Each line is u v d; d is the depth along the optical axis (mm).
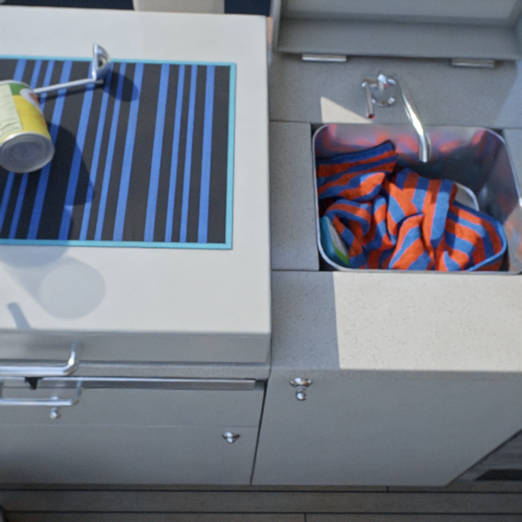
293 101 1154
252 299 836
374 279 975
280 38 1199
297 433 1229
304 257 989
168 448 1318
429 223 1114
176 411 1113
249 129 983
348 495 1685
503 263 1123
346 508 1669
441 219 1105
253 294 839
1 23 1076
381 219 1137
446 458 1396
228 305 830
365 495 1687
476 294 970
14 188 904
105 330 806
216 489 1678
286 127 1122
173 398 1055
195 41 1076
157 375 917
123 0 3161
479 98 1179
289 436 1246
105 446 1303
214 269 856
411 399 1064
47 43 1057
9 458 1381
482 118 1154
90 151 944
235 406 1091
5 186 905
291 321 933
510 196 1100
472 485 1713
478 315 953
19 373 811
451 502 1689
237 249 873
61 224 877
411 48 1203
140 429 1203
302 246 999
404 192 1177
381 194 1193
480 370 909
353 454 1364
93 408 1097
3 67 1021
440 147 1185
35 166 919
